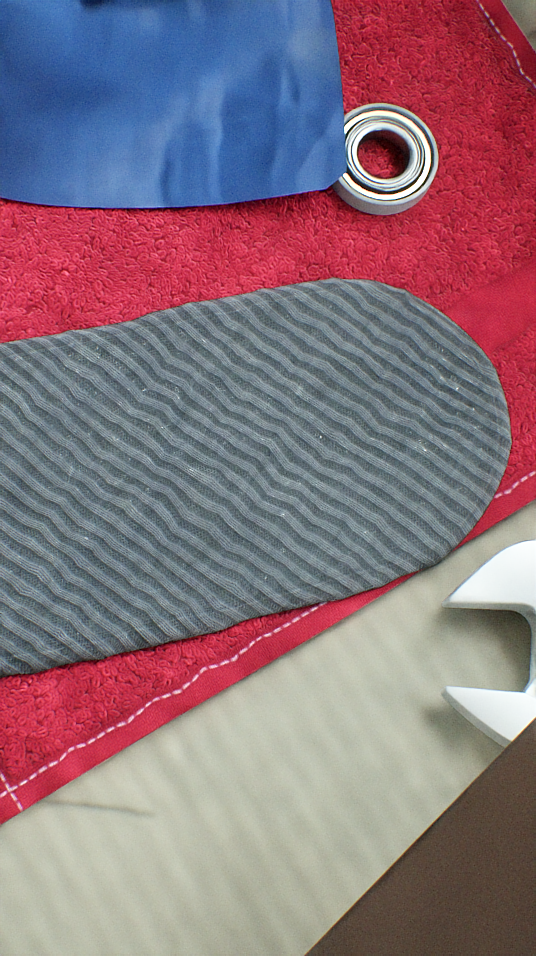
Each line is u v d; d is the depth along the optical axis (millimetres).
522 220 520
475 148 524
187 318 497
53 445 483
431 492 492
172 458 486
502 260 517
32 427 483
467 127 526
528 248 518
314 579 482
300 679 484
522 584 484
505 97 530
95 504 480
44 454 482
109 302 499
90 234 504
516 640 494
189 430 489
